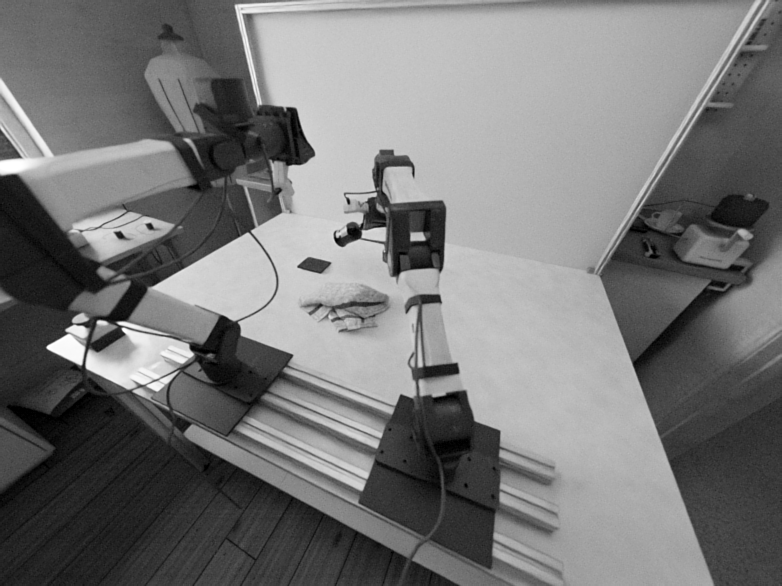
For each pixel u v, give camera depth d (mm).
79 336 636
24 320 1401
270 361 612
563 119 772
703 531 1075
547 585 363
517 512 422
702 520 1102
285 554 1003
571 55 695
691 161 1157
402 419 516
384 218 753
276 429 504
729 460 1278
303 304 797
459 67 789
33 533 1035
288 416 553
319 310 786
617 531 423
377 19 793
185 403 532
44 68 1245
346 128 1006
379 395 559
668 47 632
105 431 1327
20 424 1173
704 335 977
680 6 594
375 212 750
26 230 250
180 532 1044
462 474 438
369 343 705
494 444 484
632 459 503
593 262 962
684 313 1100
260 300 828
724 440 1348
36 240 257
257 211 1677
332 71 914
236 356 571
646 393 1178
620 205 839
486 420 554
